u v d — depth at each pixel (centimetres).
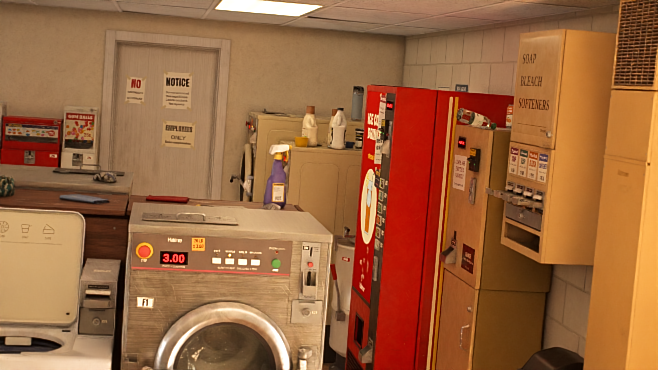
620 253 374.6
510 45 583.2
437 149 547.7
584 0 441.4
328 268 348.4
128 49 810.6
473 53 651.1
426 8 545.8
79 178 461.4
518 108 471.6
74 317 380.6
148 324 340.8
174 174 826.2
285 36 820.4
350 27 775.5
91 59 799.3
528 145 456.3
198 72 820.8
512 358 503.6
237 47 815.5
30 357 331.0
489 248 494.9
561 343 486.9
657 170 359.5
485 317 499.3
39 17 790.2
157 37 803.6
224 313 337.5
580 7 471.7
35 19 789.9
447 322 539.4
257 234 342.7
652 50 361.5
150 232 337.2
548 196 431.3
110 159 813.8
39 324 377.6
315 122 697.4
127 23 800.7
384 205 553.3
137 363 336.4
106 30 797.2
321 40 825.1
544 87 441.3
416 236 551.0
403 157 545.4
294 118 745.5
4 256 379.3
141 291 339.4
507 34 589.3
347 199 688.0
